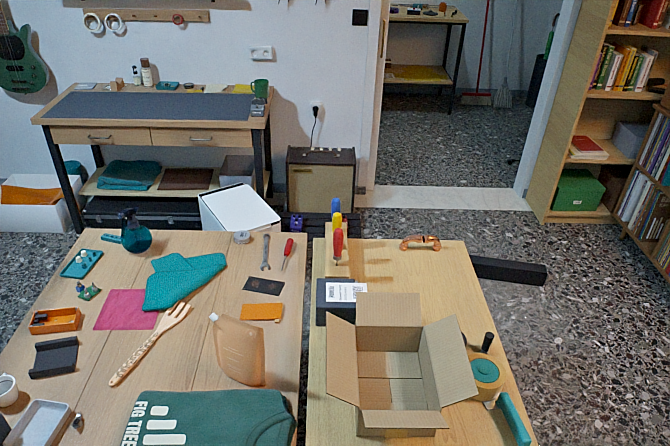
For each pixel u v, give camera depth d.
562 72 2.904
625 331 2.418
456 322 1.187
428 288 1.508
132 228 1.526
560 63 2.900
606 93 2.686
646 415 2.027
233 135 2.572
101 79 2.941
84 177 3.327
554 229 3.129
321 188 3.031
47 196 3.077
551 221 3.187
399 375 1.230
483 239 3.019
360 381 1.217
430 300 1.465
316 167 2.947
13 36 2.684
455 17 4.150
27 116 3.071
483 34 4.592
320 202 3.089
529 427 1.127
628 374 2.201
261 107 2.559
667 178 2.602
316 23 2.768
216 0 2.693
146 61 2.791
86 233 1.653
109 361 1.222
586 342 2.354
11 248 2.814
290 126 3.126
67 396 1.134
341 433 1.104
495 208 3.308
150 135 2.571
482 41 4.617
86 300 1.394
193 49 2.845
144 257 1.558
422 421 0.985
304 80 2.956
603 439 1.934
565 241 3.026
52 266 2.696
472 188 3.516
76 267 1.504
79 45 2.824
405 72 4.657
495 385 1.156
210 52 2.856
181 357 1.240
